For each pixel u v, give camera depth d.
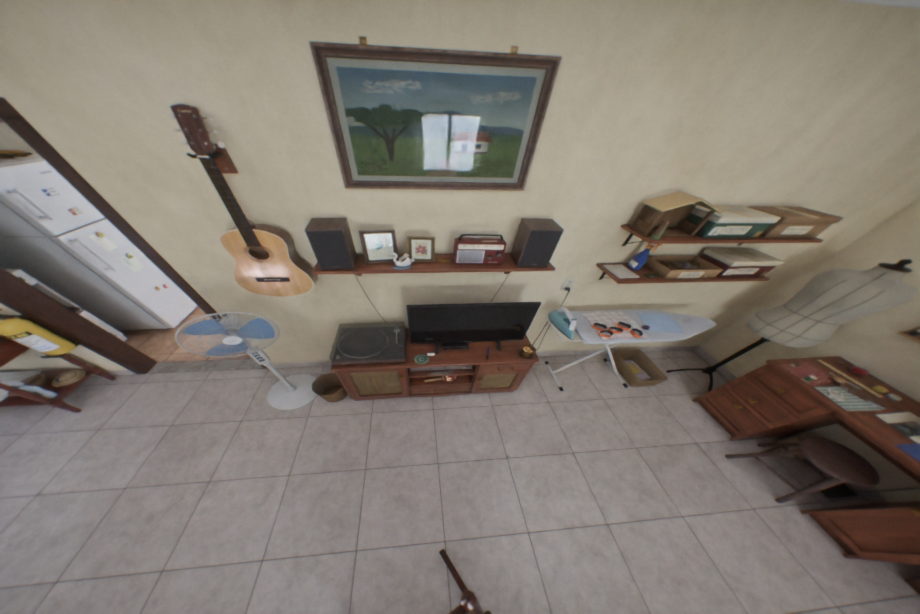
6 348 1.621
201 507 1.529
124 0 0.728
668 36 0.869
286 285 1.427
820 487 1.484
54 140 0.958
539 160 1.143
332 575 1.326
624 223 1.432
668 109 1.031
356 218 1.288
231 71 0.854
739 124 1.093
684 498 1.643
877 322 1.601
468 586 1.311
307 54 0.837
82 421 1.906
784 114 1.077
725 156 1.191
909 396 1.509
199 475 1.658
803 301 1.600
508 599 1.280
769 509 1.611
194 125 0.891
